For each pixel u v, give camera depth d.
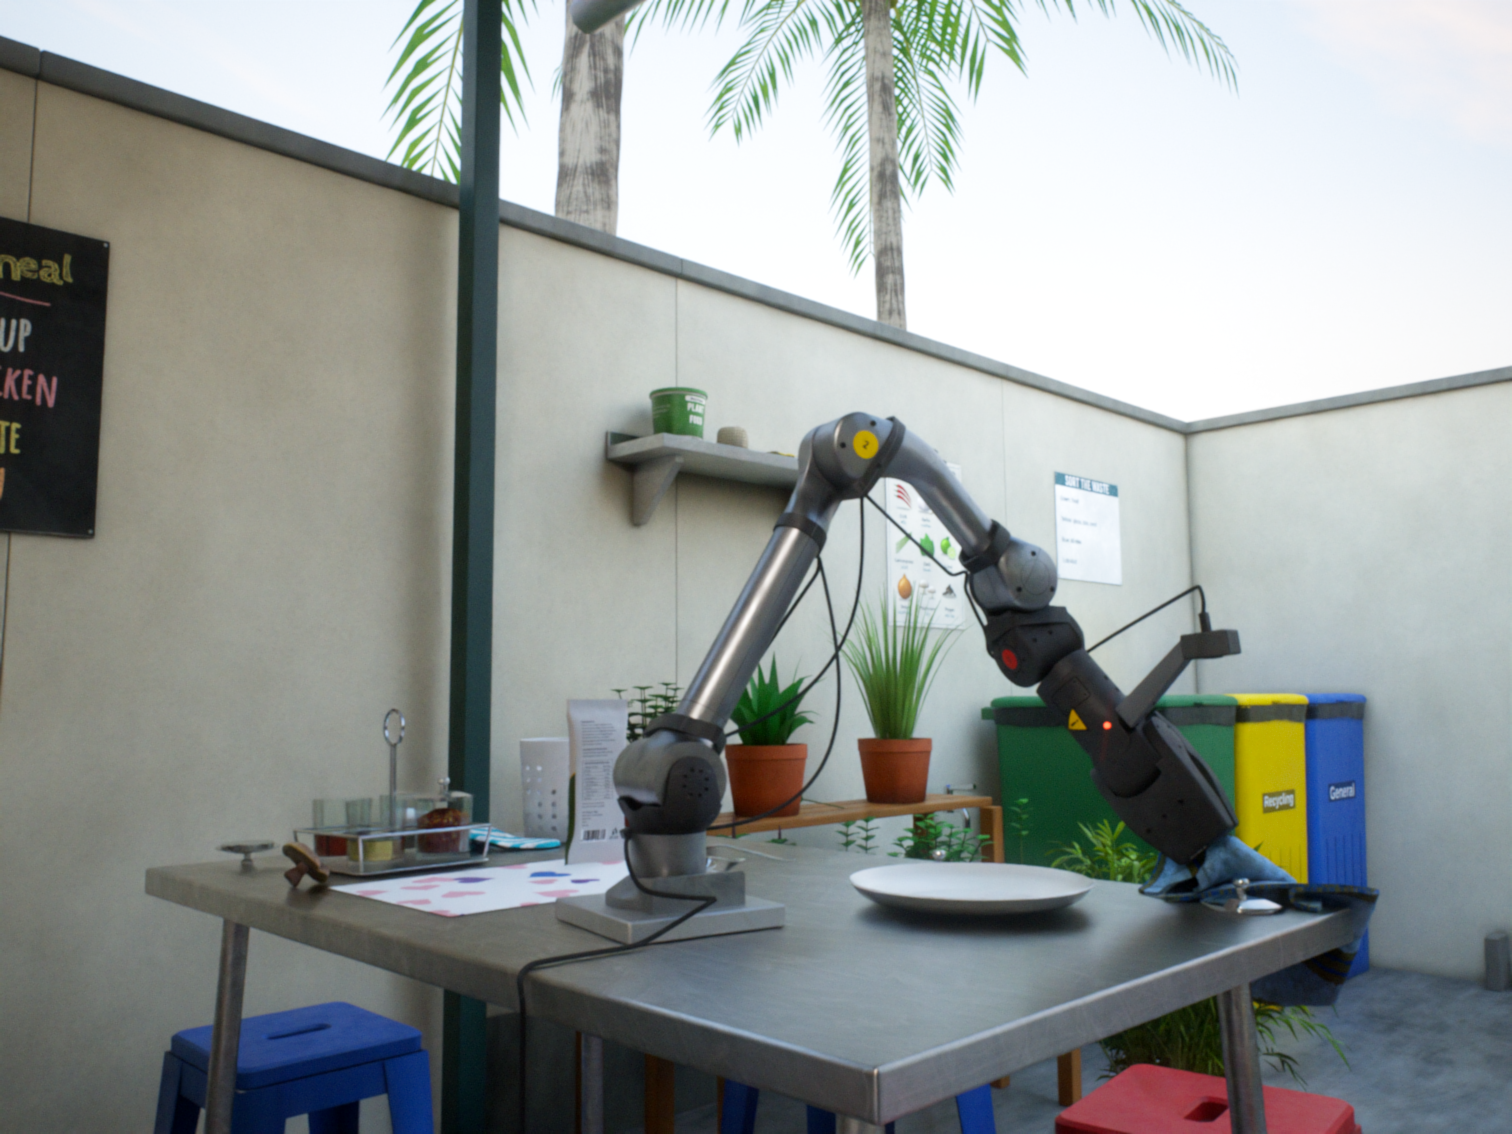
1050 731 3.411
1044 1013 0.738
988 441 3.831
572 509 2.678
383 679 2.332
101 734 1.979
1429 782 4.082
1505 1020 3.465
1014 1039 0.712
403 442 2.403
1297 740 3.792
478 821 2.303
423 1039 2.328
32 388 1.939
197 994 2.049
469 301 2.398
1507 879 3.900
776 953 0.911
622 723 1.424
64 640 1.952
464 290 2.414
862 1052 0.656
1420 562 4.150
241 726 2.137
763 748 2.547
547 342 2.668
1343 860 3.995
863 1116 0.631
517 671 2.544
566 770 1.615
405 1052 1.755
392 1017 2.288
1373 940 4.171
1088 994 0.779
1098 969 0.850
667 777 0.994
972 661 3.674
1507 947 3.872
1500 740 3.942
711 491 2.976
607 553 2.736
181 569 2.088
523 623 2.564
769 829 2.477
